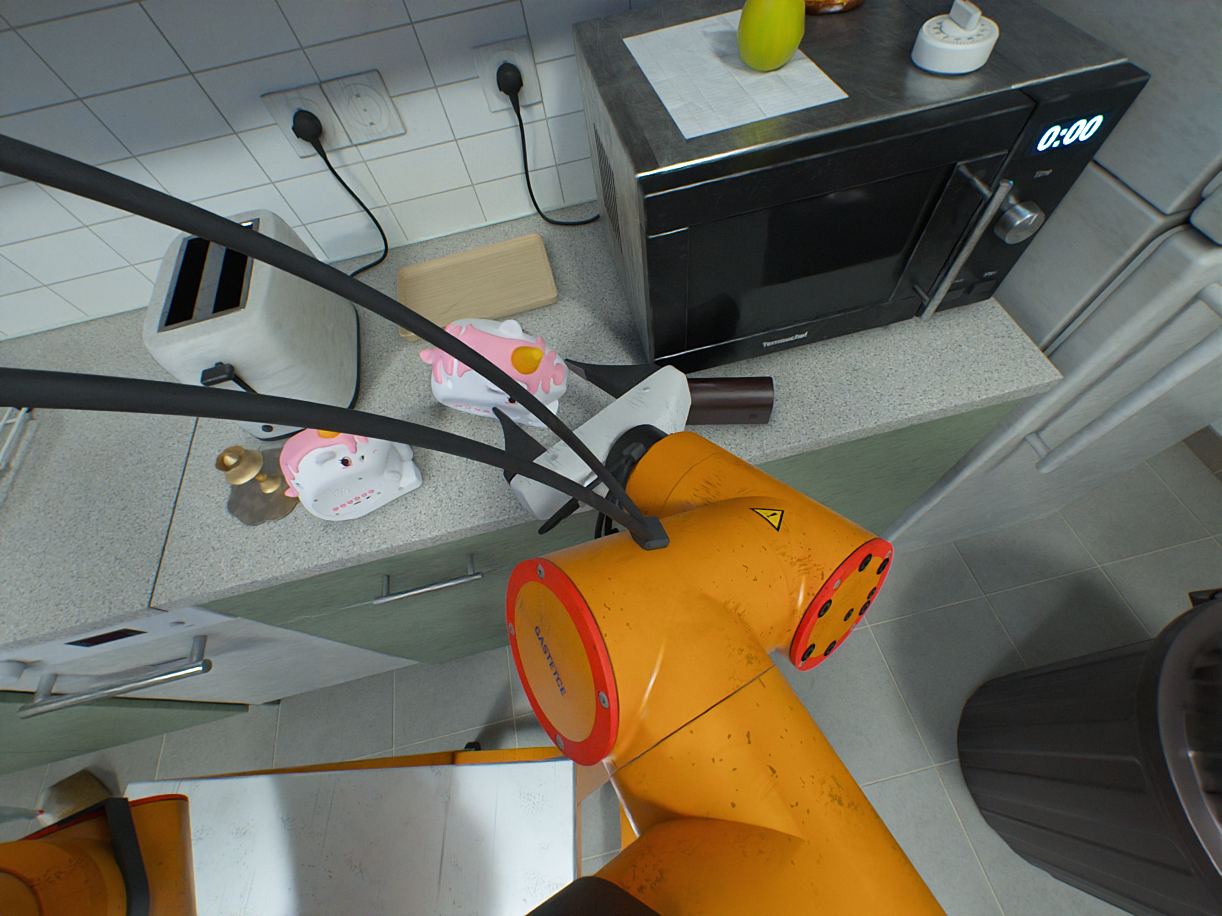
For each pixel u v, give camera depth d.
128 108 0.666
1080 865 0.863
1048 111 0.459
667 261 0.508
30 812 1.171
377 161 0.788
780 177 0.455
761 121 0.476
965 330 0.685
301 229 0.851
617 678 0.162
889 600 1.365
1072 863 0.884
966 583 1.366
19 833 1.305
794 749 0.161
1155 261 0.525
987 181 0.512
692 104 0.504
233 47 0.638
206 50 0.634
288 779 0.472
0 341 0.894
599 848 1.163
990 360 0.657
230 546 0.638
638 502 0.307
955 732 1.202
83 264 0.821
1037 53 0.485
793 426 0.639
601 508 0.164
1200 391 0.790
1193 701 0.645
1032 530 1.418
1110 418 0.646
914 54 0.493
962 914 1.045
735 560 0.210
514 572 0.207
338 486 0.577
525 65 0.716
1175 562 1.338
